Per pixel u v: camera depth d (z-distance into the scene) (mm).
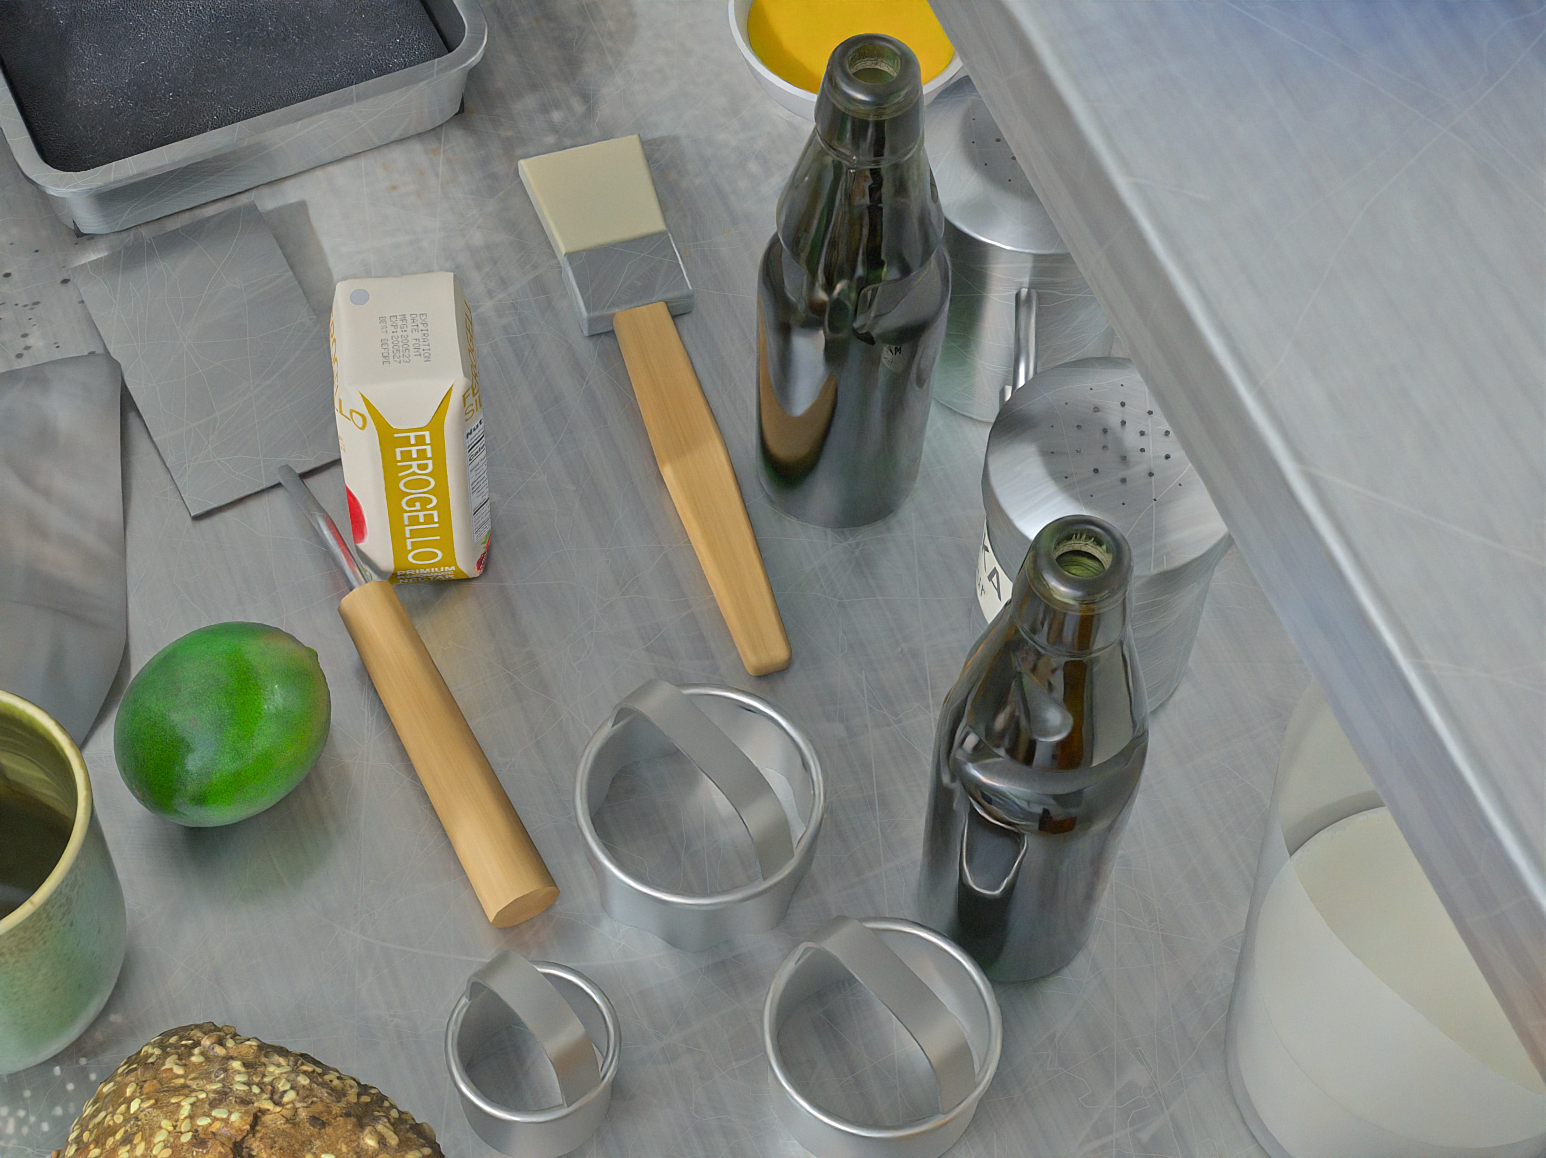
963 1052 830
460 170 1052
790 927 907
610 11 1093
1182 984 901
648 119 1067
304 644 952
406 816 922
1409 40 400
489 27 1087
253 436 986
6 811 880
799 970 873
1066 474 869
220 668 883
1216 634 965
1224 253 381
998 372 979
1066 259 926
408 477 907
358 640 927
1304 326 375
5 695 826
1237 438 375
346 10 1057
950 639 961
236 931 900
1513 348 375
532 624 958
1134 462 871
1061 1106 880
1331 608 364
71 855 802
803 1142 868
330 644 952
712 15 1093
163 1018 885
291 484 970
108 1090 846
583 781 892
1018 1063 886
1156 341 390
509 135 1061
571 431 997
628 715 904
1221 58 398
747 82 1077
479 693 945
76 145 1025
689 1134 872
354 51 1047
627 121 1066
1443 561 358
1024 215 922
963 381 989
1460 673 350
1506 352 374
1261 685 956
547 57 1080
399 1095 875
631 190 1036
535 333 1017
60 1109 869
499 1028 885
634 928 905
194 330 1002
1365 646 358
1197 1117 880
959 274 949
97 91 1031
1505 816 341
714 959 900
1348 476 364
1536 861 338
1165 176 387
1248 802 934
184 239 1018
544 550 973
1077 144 395
